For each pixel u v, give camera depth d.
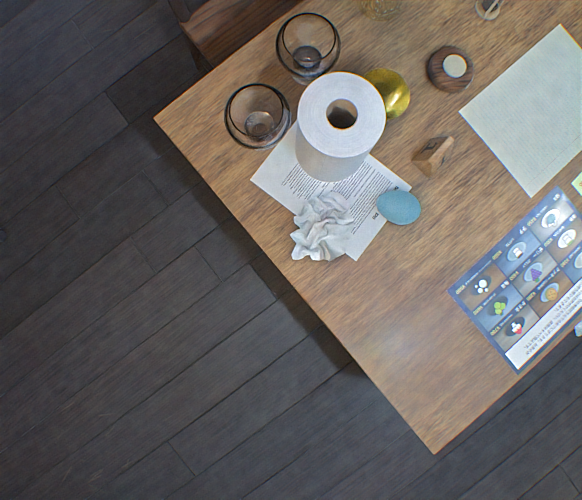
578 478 1.653
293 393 1.663
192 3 1.703
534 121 1.035
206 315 1.670
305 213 0.992
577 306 1.022
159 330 1.681
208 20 1.310
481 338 1.021
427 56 1.039
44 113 1.691
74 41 1.699
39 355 1.665
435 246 1.027
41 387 1.662
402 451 1.656
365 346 1.020
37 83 1.694
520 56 1.040
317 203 1.003
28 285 1.673
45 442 1.656
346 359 1.666
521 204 1.029
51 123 1.690
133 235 1.678
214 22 1.310
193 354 1.666
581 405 1.661
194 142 1.033
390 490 1.652
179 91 1.693
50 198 1.682
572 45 1.040
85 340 1.667
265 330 1.669
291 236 1.003
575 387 1.663
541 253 1.026
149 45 1.698
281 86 1.036
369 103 0.803
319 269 1.025
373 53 1.039
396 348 1.020
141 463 1.655
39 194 1.682
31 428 1.671
